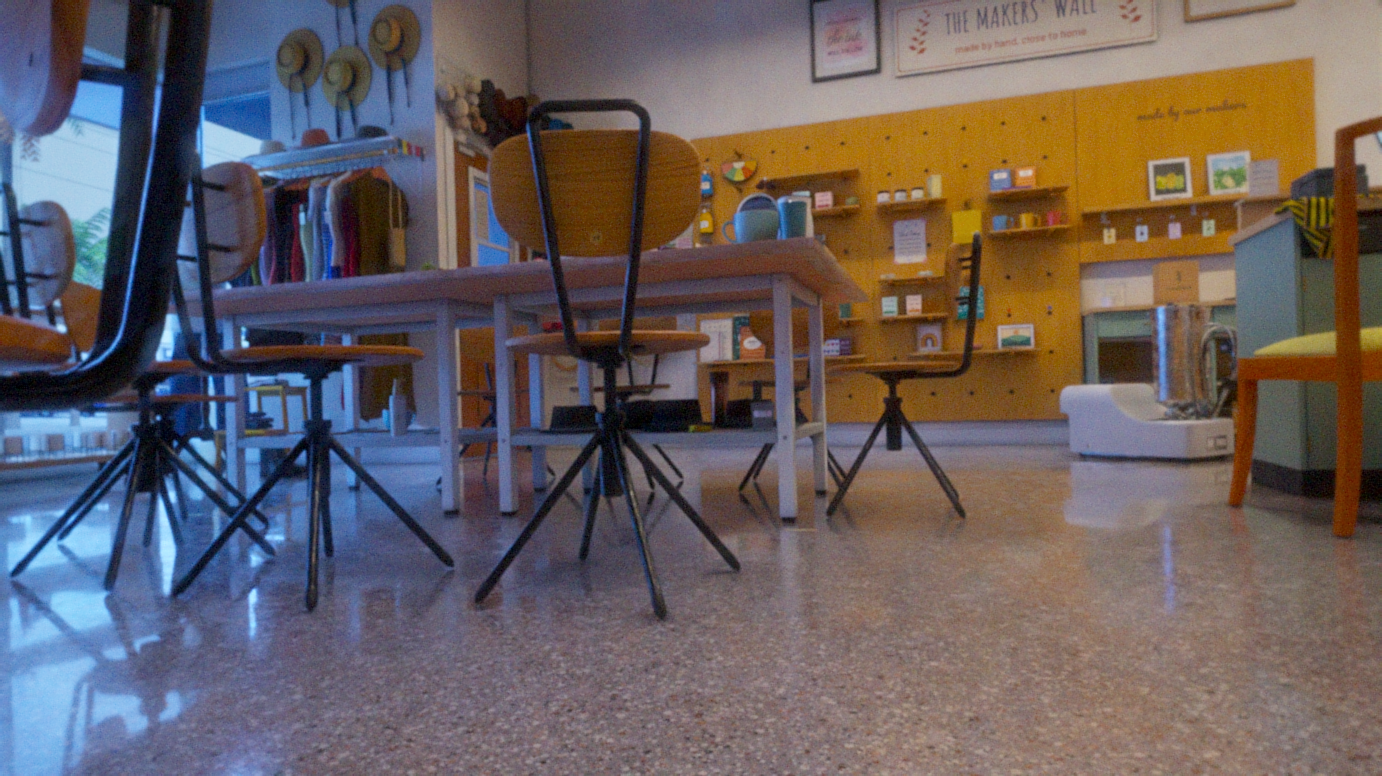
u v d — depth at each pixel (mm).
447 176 5001
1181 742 862
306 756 892
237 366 1581
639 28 5768
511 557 1546
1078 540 1962
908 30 5171
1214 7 4648
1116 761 824
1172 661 1108
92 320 2479
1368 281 2448
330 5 5154
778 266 2239
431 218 4930
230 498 3023
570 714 987
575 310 3176
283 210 4672
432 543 1833
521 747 899
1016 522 2239
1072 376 4855
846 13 5302
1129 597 1438
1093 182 4811
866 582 1607
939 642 1220
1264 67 4536
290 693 1088
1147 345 4768
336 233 4532
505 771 842
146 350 468
